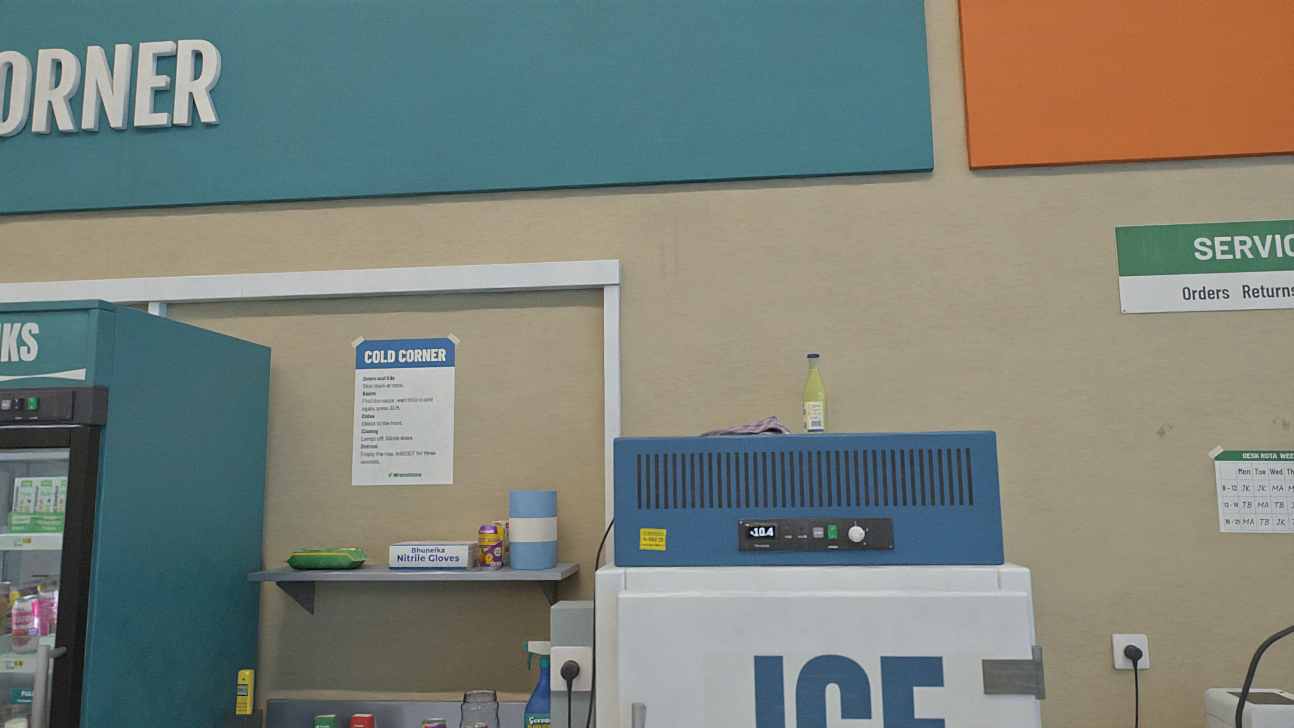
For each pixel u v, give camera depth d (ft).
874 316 7.825
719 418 7.837
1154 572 7.310
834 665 5.082
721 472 5.659
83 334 5.978
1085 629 7.302
